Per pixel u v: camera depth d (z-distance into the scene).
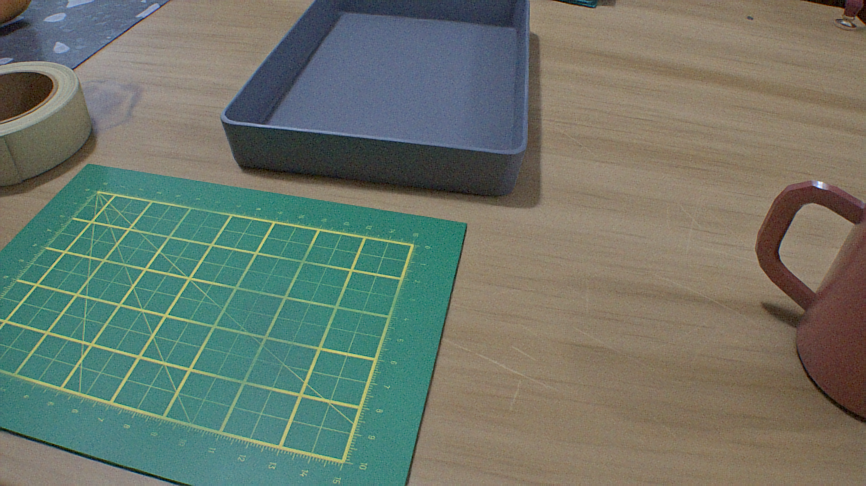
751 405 0.256
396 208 0.351
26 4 0.538
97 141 0.390
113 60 0.483
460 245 0.325
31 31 0.526
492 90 0.456
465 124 0.417
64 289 0.284
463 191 0.362
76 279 0.290
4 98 0.393
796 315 0.299
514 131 0.403
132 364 0.254
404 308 0.290
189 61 0.483
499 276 0.313
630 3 0.641
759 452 0.238
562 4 0.621
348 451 0.231
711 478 0.229
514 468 0.232
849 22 0.648
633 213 0.358
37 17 0.552
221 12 0.566
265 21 0.550
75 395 0.239
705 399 0.259
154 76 0.462
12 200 0.338
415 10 0.552
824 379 0.256
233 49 0.502
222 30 0.533
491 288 0.306
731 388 0.263
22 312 0.271
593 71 0.502
